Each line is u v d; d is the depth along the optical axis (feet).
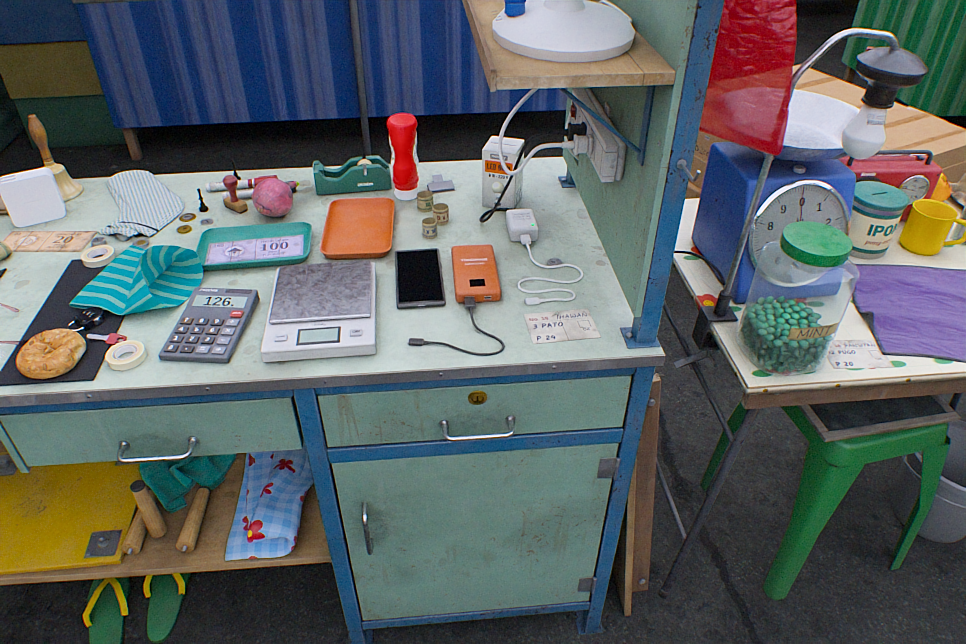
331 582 5.197
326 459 3.516
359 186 4.434
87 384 3.071
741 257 3.954
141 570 4.138
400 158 4.160
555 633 4.888
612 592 5.135
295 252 3.888
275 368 3.157
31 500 4.480
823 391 3.781
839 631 4.882
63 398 3.052
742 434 4.046
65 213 4.219
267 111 10.467
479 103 10.707
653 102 2.752
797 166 3.866
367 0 9.643
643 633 4.885
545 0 2.758
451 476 3.701
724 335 3.860
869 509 5.702
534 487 3.825
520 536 4.094
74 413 3.183
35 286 3.660
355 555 4.058
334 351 3.179
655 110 2.735
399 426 3.432
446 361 3.196
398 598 4.384
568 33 2.571
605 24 2.642
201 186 4.541
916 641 4.814
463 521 3.953
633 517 4.248
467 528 3.997
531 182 4.579
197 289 3.509
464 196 4.427
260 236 4.025
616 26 2.649
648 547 4.677
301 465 4.725
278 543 4.268
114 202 4.377
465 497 3.821
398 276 3.674
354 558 4.076
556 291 3.623
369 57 10.125
